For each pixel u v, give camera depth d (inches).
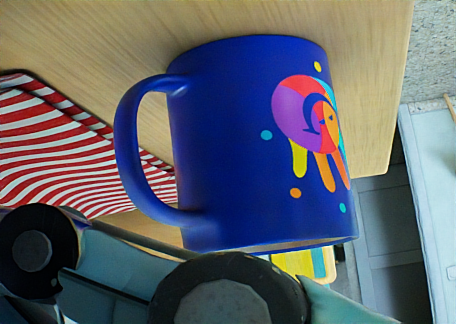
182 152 10.65
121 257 3.61
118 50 10.62
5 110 11.90
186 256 3.77
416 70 115.91
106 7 9.01
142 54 10.94
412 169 132.77
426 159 133.32
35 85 11.38
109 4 8.94
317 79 10.93
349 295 241.02
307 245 12.23
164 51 10.94
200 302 3.19
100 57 10.81
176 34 10.30
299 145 10.11
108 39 10.13
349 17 10.45
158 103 13.72
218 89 10.38
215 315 3.15
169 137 16.62
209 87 10.44
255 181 9.77
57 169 17.31
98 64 11.11
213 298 3.18
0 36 9.37
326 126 10.64
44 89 11.71
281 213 9.60
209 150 10.17
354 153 21.60
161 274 3.51
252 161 9.88
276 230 9.50
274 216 9.57
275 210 9.61
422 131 135.46
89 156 16.16
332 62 12.50
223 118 10.21
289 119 10.22
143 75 11.95
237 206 9.68
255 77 10.37
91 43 10.18
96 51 10.53
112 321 3.42
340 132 11.15
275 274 3.21
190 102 10.61
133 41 10.35
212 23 10.07
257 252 12.35
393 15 10.55
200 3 9.32
